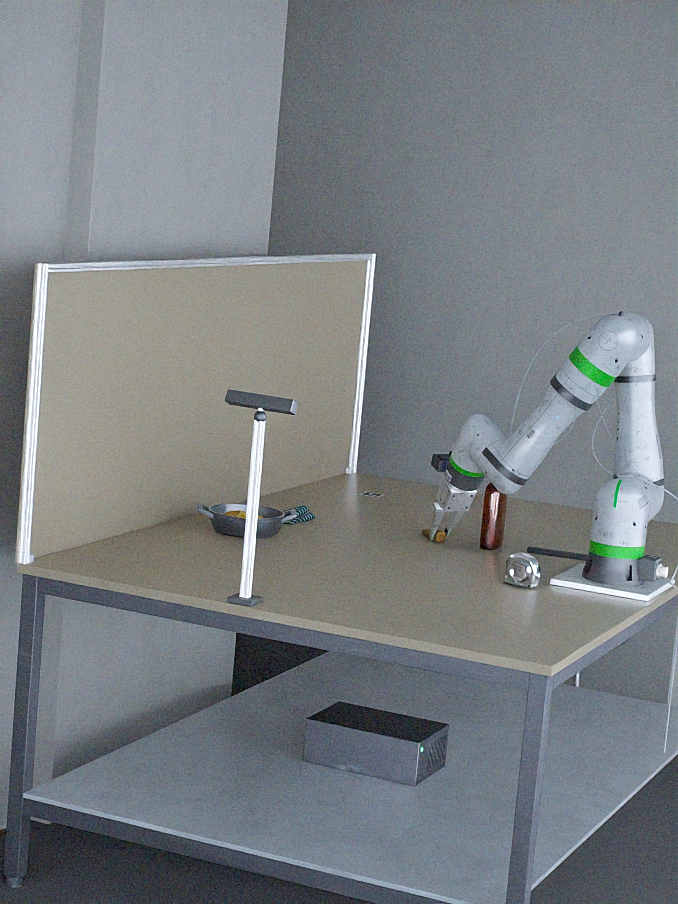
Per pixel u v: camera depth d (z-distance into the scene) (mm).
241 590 4416
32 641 4632
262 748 5192
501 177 6788
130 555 4805
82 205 4932
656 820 5638
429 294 6943
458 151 6845
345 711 5191
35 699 4677
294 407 4319
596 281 6682
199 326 5270
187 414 5278
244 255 5682
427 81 6868
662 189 6556
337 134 7031
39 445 4632
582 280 6702
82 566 4639
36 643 4646
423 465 7016
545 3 6662
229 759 5075
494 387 6874
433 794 4942
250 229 5693
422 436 7007
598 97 6617
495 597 4700
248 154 5618
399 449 7049
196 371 5290
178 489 5291
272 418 5758
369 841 4565
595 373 4865
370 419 7086
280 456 5844
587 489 6767
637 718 5795
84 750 5267
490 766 5211
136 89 5031
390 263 6994
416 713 5643
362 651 4288
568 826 4792
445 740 5150
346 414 6245
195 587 4527
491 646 4223
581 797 5021
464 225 6862
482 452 5031
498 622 4448
